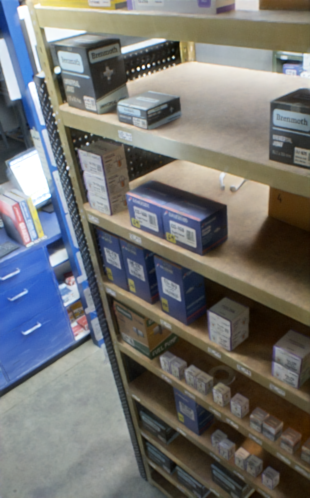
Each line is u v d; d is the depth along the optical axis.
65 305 3.583
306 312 1.194
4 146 7.736
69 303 3.599
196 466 2.342
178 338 2.116
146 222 1.515
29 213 3.100
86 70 1.341
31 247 3.169
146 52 1.736
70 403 3.486
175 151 1.223
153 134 1.250
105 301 1.996
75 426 3.323
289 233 1.464
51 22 1.301
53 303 3.494
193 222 1.355
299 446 1.641
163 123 1.299
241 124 1.244
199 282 1.623
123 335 2.108
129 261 1.733
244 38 0.921
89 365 3.764
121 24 1.125
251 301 1.749
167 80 1.629
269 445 1.669
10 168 3.225
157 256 1.587
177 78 1.637
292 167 1.020
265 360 1.520
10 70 2.608
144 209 1.486
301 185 1.006
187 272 1.554
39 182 3.395
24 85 2.615
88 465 3.076
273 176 1.045
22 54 2.532
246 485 2.116
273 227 1.499
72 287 3.751
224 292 1.804
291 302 1.217
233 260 1.381
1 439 3.296
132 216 1.552
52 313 3.527
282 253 1.386
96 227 1.773
